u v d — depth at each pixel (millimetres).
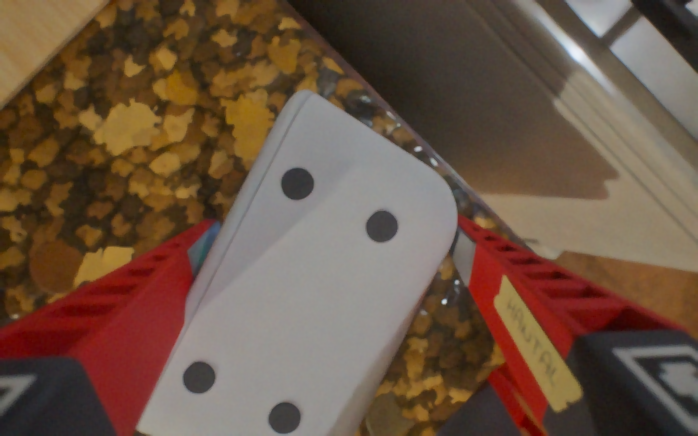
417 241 97
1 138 149
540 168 254
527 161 260
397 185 95
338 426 99
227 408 94
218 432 95
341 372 96
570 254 1103
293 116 94
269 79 153
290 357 95
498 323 88
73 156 151
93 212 152
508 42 183
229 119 153
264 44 153
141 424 95
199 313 93
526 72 190
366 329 96
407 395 160
